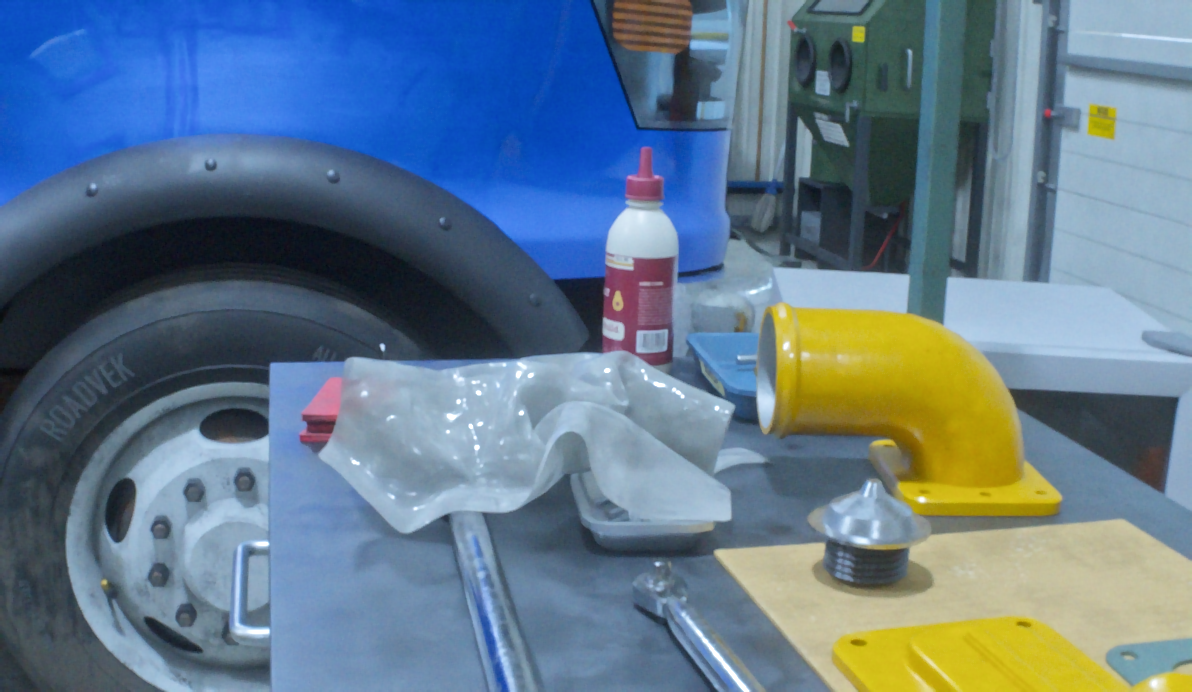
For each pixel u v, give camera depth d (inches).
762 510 38.06
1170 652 28.76
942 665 26.70
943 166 52.48
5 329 101.45
